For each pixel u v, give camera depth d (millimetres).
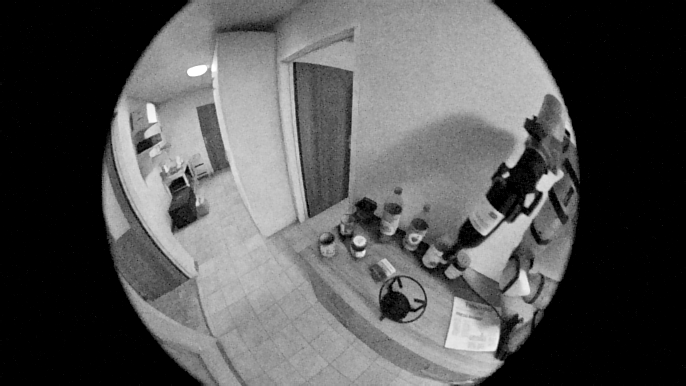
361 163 854
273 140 1391
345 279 573
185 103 2165
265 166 1436
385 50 480
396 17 360
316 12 561
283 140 1474
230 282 1192
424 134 541
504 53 170
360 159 847
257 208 1536
